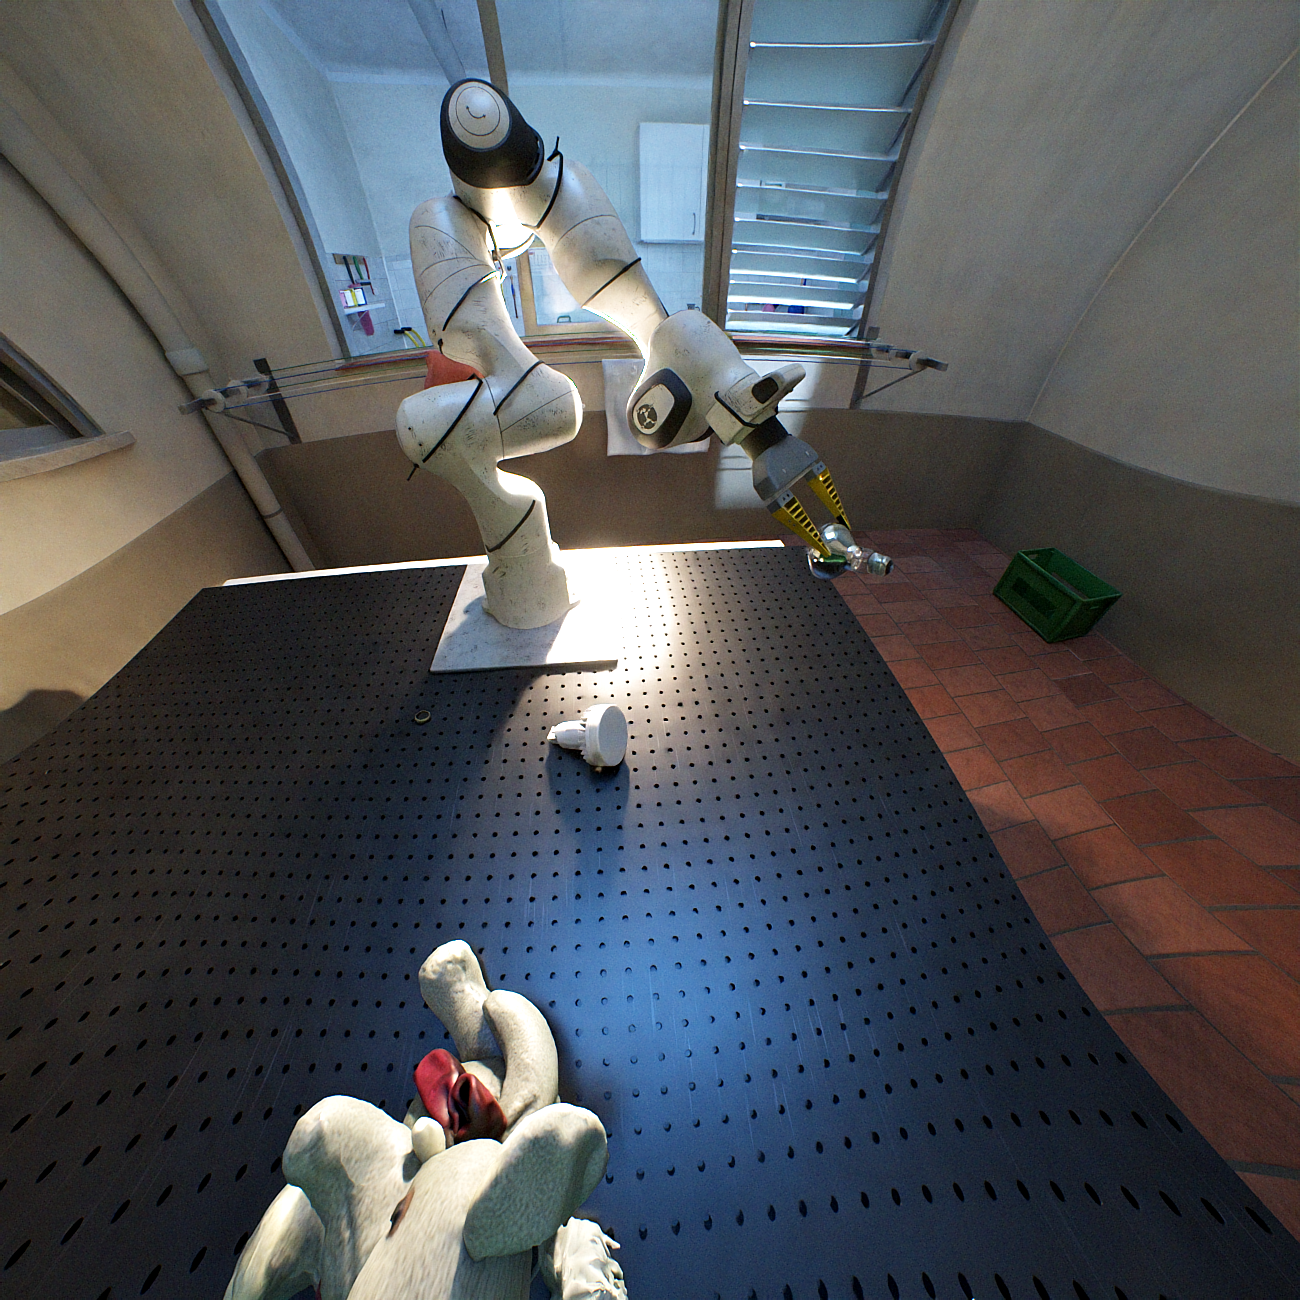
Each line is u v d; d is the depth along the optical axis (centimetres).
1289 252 120.4
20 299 93.1
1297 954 87.1
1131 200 137.6
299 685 65.1
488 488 55.5
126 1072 31.0
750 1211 25.3
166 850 44.6
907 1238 24.6
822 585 82.1
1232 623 128.9
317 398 162.0
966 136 121.2
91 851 44.1
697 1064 31.6
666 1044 32.9
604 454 195.8
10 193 95.8
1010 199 132.9
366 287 260.5
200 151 108.8
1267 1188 66.9
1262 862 99.8
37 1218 27.3
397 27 190.4
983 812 114.7
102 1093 30.4
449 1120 23.3
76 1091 30.6
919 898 40.5
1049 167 128.5
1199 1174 27.2
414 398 48.1
